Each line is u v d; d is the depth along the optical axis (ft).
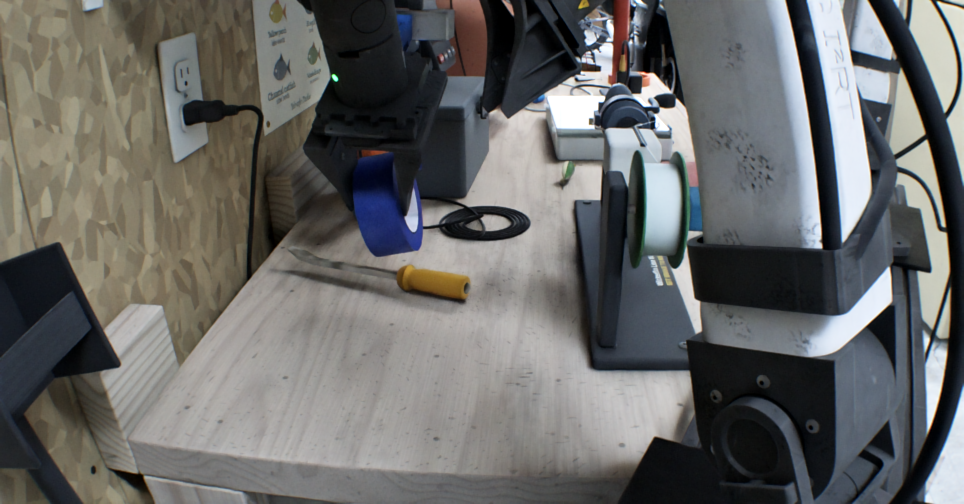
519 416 1.560
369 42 1.478
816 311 0.636
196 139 2.016
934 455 0.474
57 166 1.348
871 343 0.750
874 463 0.825
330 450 1.451
